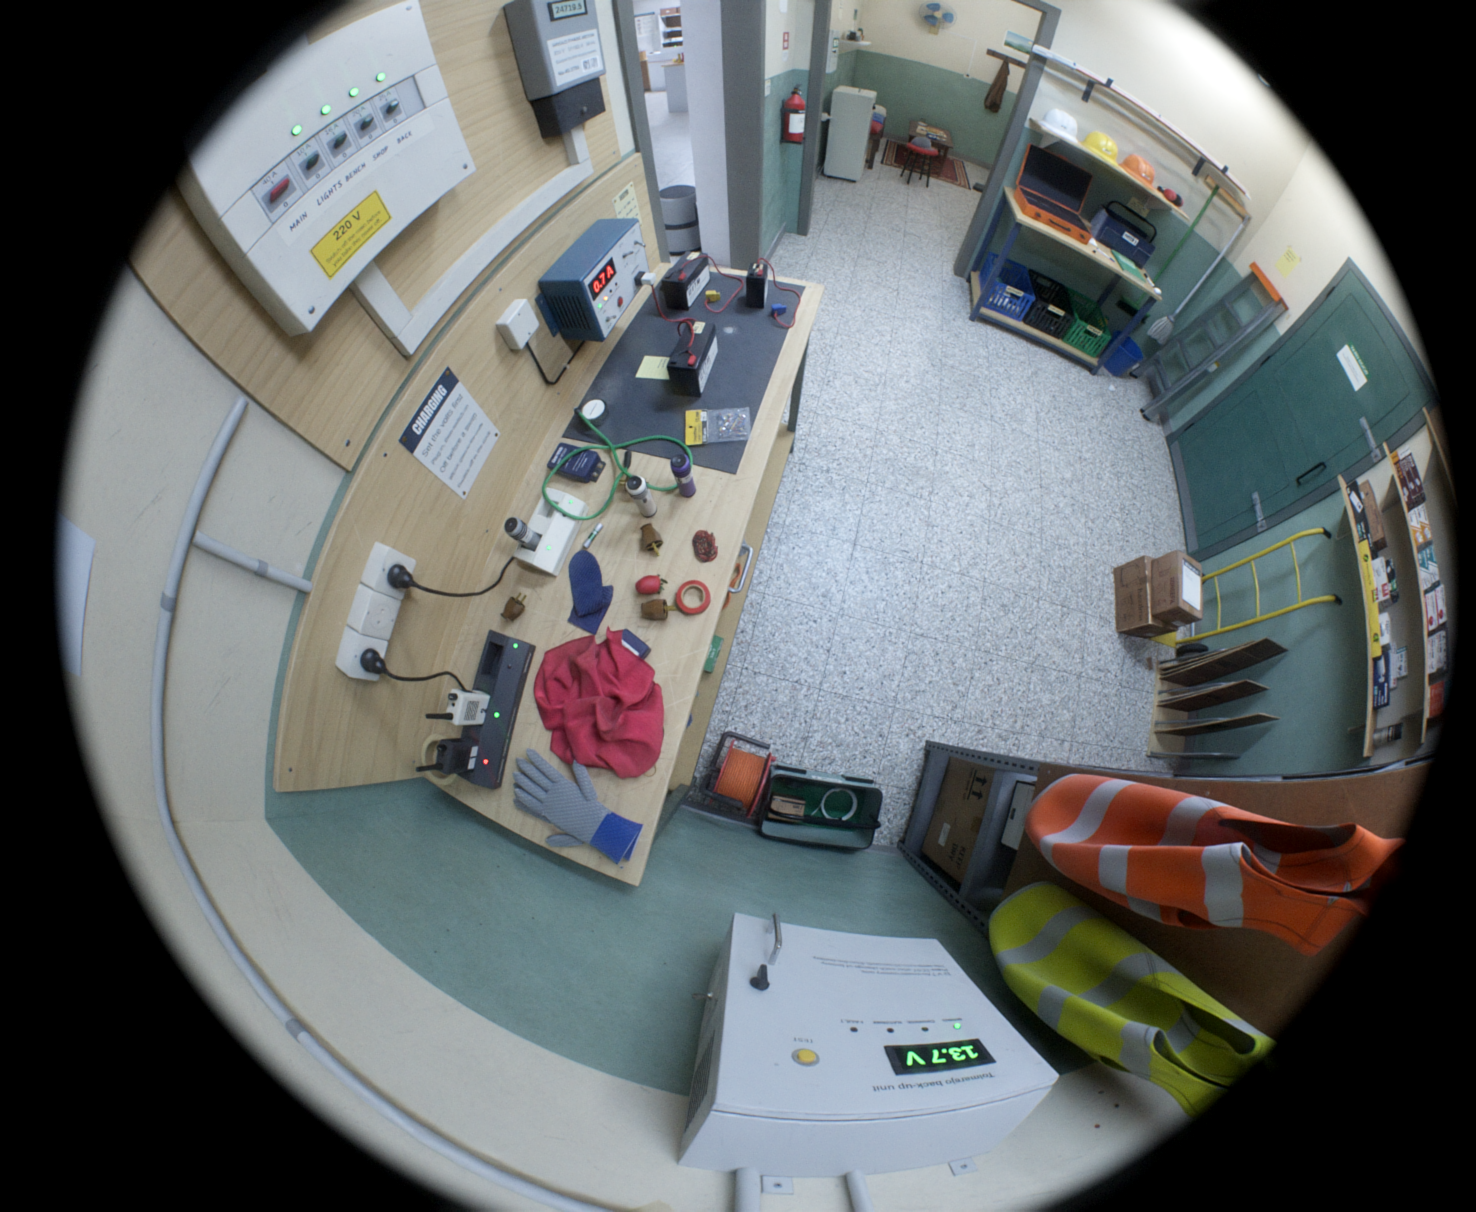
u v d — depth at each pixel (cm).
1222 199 66.9
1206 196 74.7
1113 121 75.9
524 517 79.8
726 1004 26.5
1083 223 136.2
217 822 14.8
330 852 30.5
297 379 26.4
